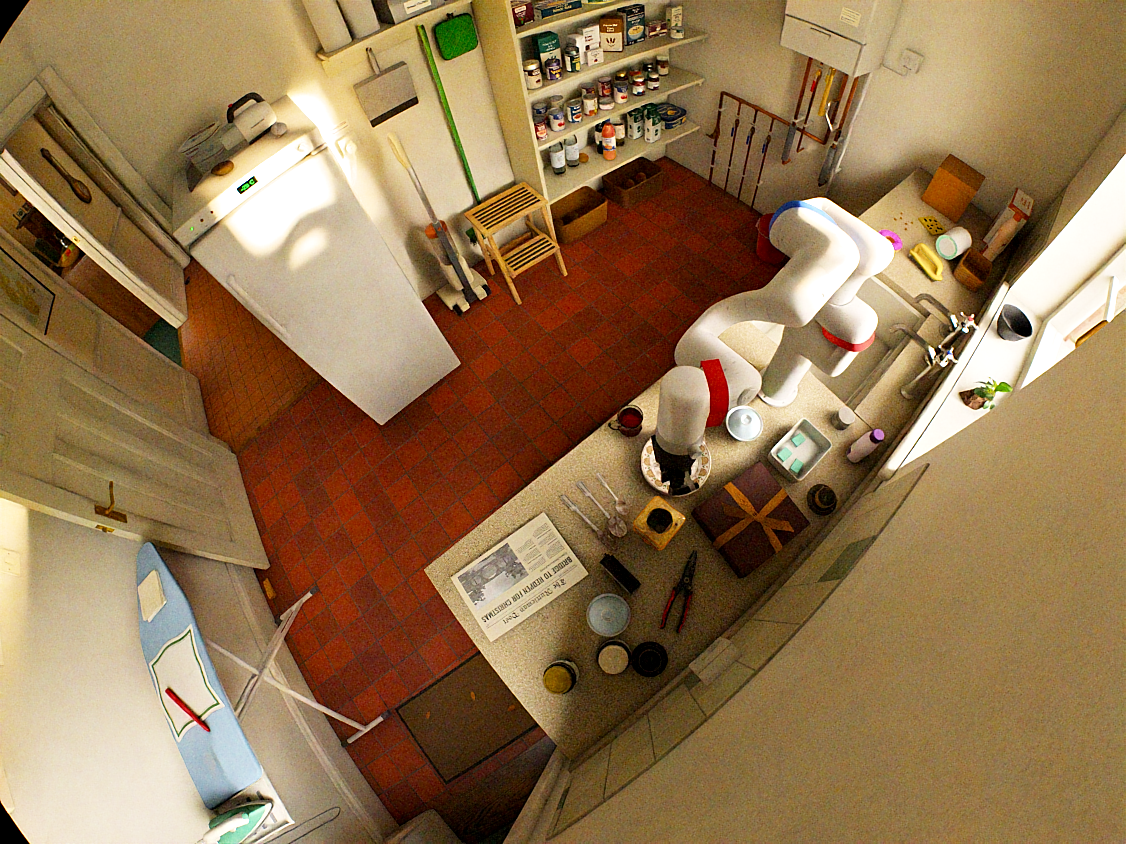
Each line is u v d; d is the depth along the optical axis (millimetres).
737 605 961
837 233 565
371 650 1759
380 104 1478
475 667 1717
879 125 1631
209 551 1535
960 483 503
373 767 1527
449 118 1747
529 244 2331
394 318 1755
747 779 337
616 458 1129
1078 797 83
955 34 1040
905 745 218
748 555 952
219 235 985
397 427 2218
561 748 851
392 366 1945
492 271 2569
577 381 2254
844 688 356
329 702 1653
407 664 1732
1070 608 176
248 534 1907
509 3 1260
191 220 894
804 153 2103
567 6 1465
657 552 1027
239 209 989
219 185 939
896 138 1608
